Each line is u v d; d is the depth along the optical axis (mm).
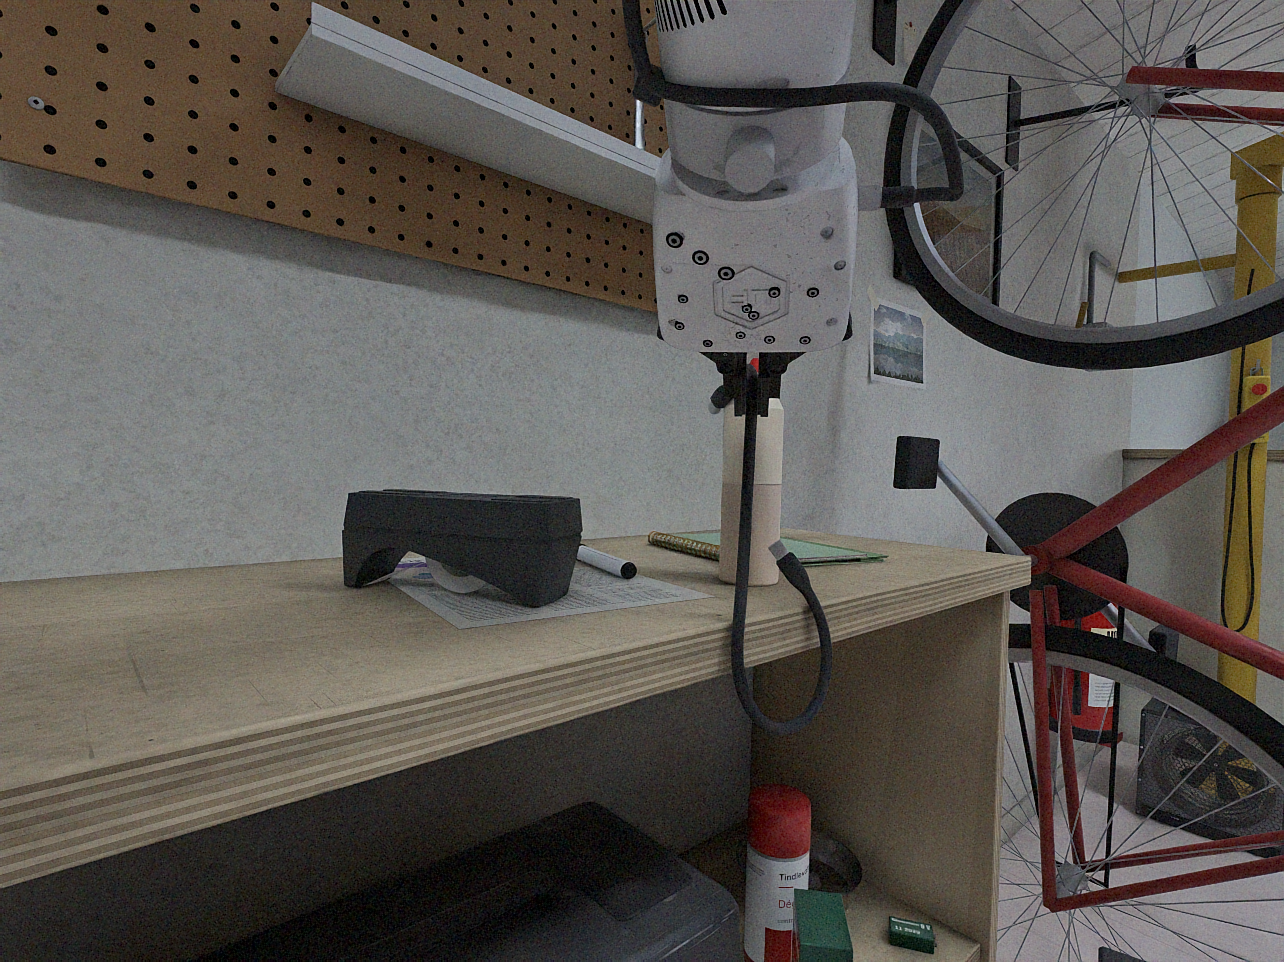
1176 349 781
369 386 589
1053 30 1609
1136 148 2178
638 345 799
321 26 443
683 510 860
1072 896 817
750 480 407
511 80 647
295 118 521
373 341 590
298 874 562
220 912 525
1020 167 1598
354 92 508
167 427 492
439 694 262
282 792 225
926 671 775
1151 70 765
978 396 1476
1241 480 1943
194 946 514
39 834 184
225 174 491
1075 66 1747
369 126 559
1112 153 2116
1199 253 3135
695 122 257
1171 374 2807
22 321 438
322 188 536
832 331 344
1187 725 1735
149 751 201
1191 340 771
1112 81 1827
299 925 475
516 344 687
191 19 474
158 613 364
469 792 667
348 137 548
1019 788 1731
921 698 779
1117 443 2267
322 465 565
